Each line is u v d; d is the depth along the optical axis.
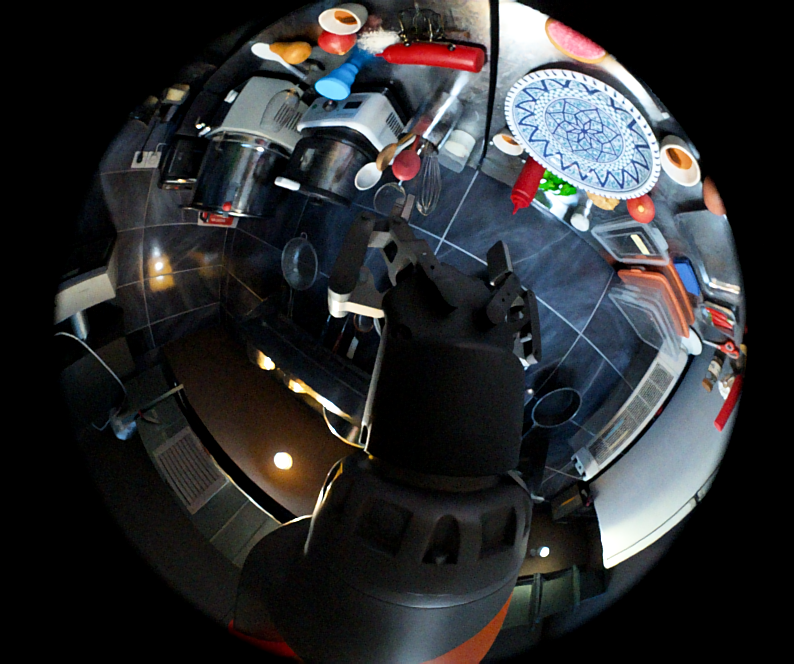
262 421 0.828
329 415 0.595
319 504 0.053
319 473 0.759
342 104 0.258
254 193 0.411
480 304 0.105
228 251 0.909
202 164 0.243
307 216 0.684
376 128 0.315
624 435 0.340
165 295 0.610
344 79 0.171
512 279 0.125
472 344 0.063
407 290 0.091
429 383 0.060
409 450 0.053
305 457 0.797
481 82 0.141
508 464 0.051
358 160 0.403
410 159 0.283
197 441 0.426
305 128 0.310
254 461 0.629
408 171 0.294
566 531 0.643
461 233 0.555
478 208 0.512
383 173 0.553
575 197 0.324
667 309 0.207
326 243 0.697
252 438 0.717
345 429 0.566
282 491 0.587
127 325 0.356
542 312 0.545
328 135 0.315
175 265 0.611
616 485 0.411
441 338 0.067
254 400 0.898
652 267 0.223
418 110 0.249
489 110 0.225
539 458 0.631
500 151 0.357
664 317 0.241
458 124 0.321
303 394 1.018
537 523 0.755
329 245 0.696
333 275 0.080
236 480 0.746
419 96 0.249
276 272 0.817
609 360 0.486
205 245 0.767
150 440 0.255
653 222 0.130
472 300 0.104
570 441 0.628
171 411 0.428
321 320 0.812
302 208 0.679
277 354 0.649
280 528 0.065
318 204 0.482
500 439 0.052
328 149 0.346
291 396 1.070
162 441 0.304
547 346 0.569
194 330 0.939
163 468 0.225
